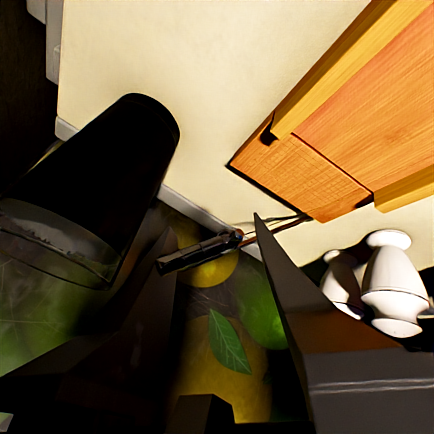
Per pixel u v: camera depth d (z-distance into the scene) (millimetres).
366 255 314
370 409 51
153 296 107
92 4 169
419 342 333
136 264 313
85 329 90
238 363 343
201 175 280
